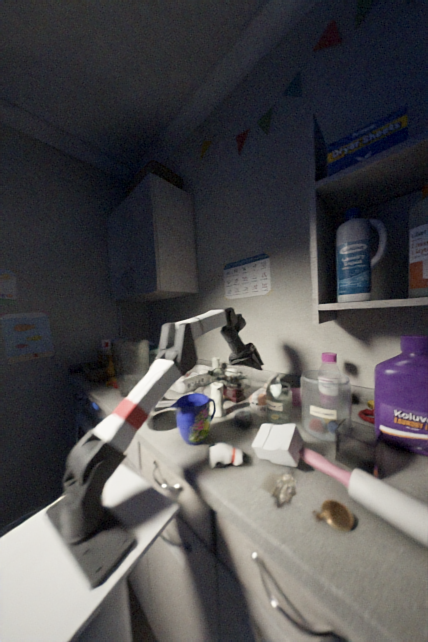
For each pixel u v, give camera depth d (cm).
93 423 108.5
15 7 78.0
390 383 49.2
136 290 125.5
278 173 90.1
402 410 47.8
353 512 34.4
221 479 42.7
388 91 63.8
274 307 96.4
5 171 114.9
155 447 55.2
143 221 113.1
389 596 24.2
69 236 137.7
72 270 138.9
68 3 77.7
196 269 129.7
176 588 57.5
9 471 115.5
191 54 94.8
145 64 97.6
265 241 97.0
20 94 107.6
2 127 114.1
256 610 37.1
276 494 38.5
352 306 53.1
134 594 88.7
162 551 61.9
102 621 31.6
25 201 121.2
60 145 133.1
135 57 94.8
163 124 128.4
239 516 35.3
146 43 90.2
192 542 50.1
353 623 23.8
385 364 51.1
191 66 99.4
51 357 130.1
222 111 108.7
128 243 128.2
